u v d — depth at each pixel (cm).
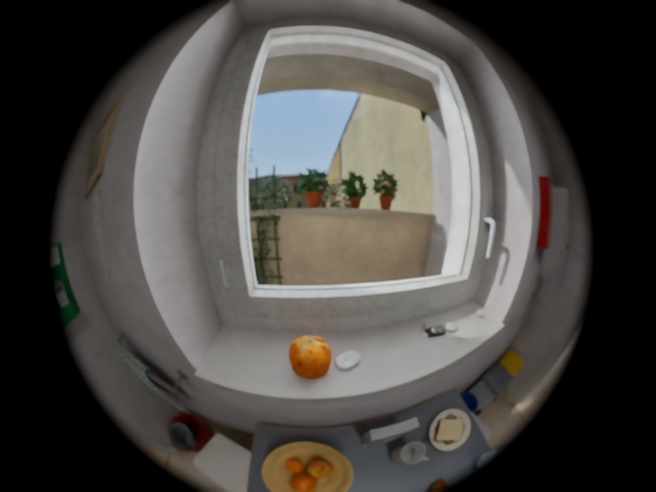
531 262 19.0
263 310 34.1
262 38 13.0
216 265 31.1
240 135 23.9
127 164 8.4
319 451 17.4
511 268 23.5
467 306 37.7
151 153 11.3
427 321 36.3
